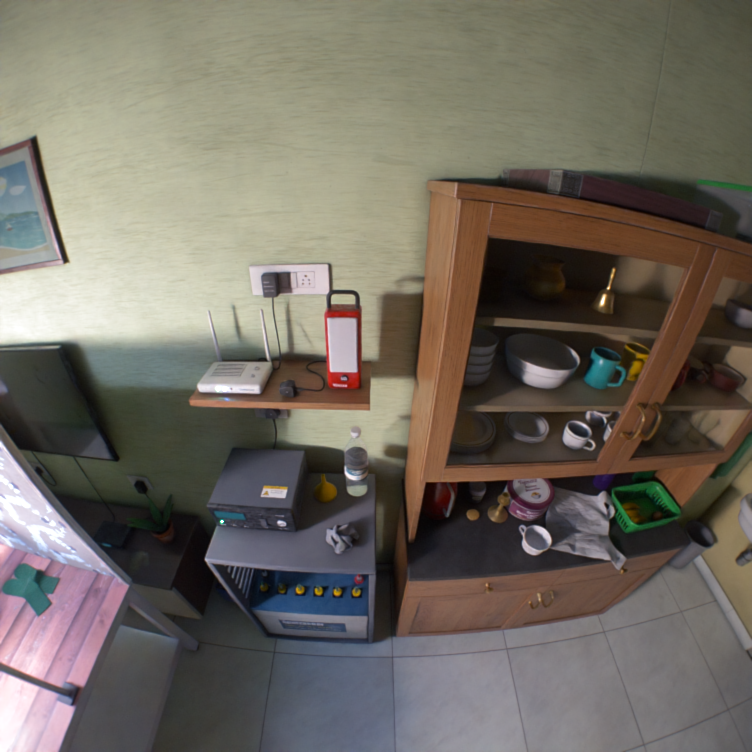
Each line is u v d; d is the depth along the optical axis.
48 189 0.685
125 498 1.489
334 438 1.227
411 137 0.691
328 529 1.033
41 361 0.936
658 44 0.510
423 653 1.443
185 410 1.150
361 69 0.601
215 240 0.819
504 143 0.691
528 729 1.114
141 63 0.547
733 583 1.399
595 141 0.670
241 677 1.292
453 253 0.560
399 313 0.954
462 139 0.691
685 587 1.591
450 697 1.262
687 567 1.700
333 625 1.315
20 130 0.579
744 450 1.262
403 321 0.968
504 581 1.080
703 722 0.967
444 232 0.622
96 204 0.730
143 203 0.745
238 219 0.791
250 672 1.317
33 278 0.830
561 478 1.352
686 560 1.636
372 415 1.166
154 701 0.989
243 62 0.577
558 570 1.060
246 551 0.971
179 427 1.198
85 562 0.927
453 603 1.203
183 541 1.395
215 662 1.333
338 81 0.615
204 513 1.528
